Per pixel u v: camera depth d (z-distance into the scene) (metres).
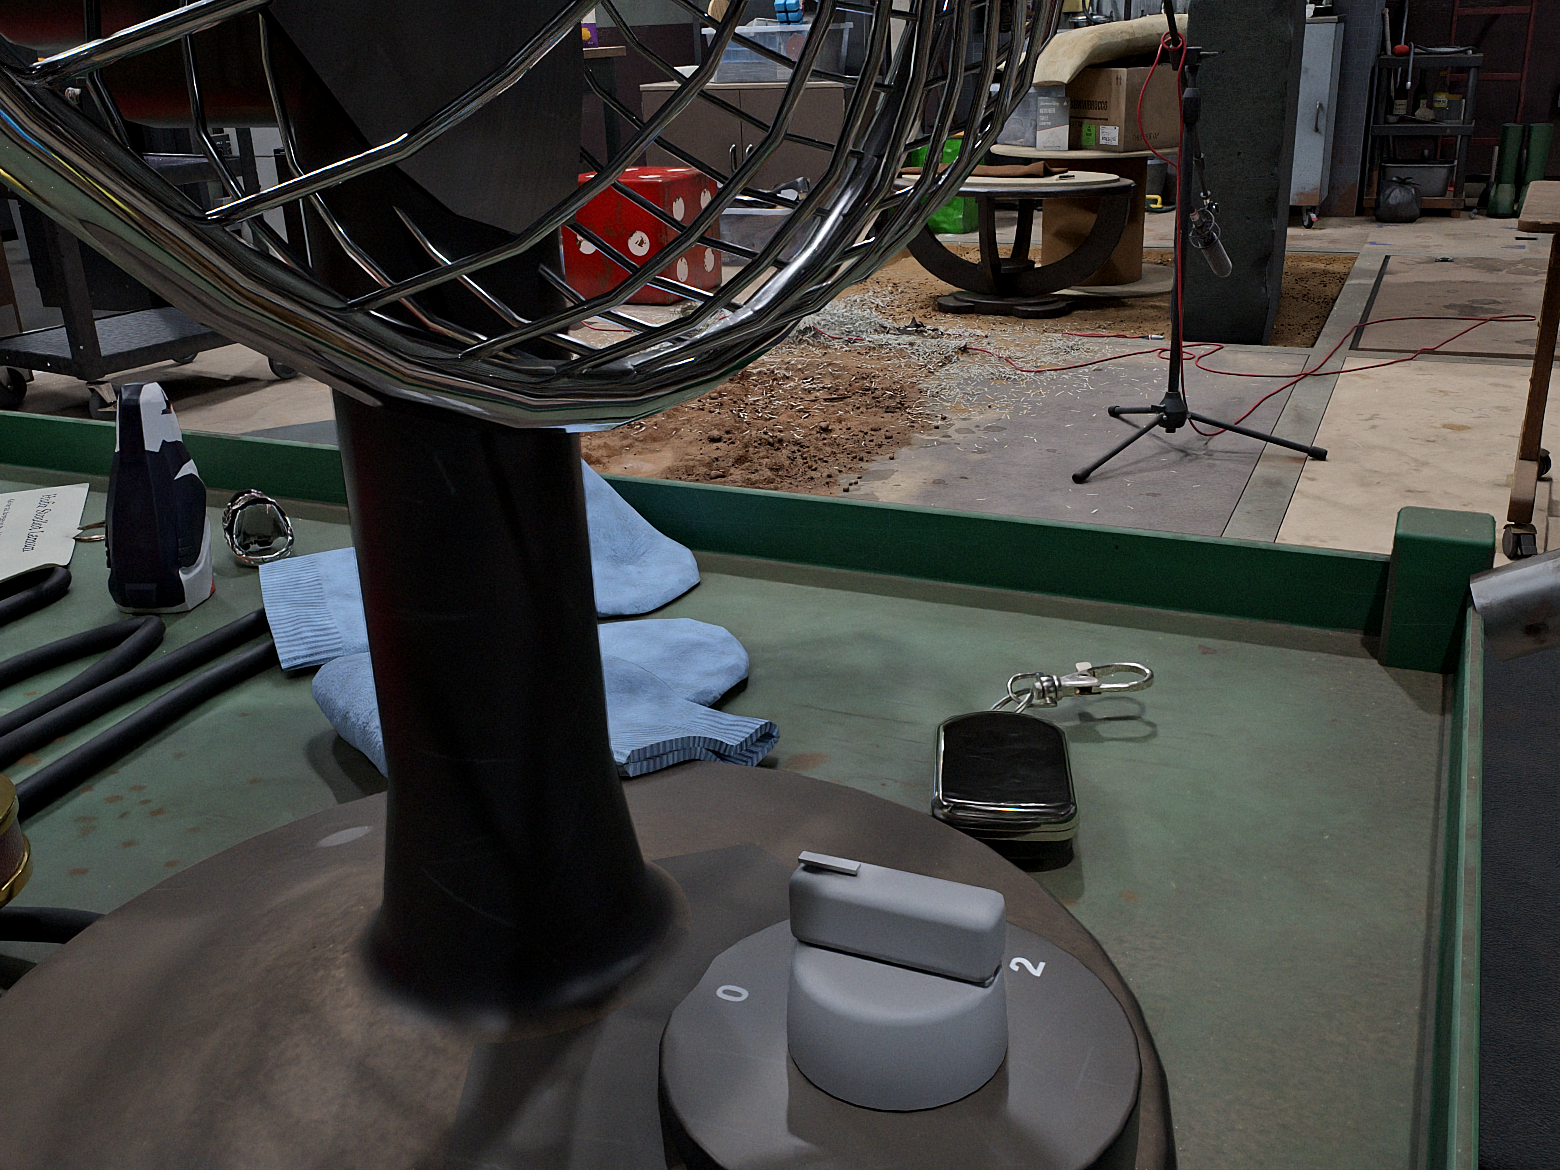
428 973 0.217
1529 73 7.156
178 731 0.395
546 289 0.193
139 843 0.341
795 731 0.382
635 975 0.223
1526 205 2.704
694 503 0.505
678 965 0.227
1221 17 4.234
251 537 0.527
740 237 6.222
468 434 0.190
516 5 0.158
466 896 0.212
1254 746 0.365
